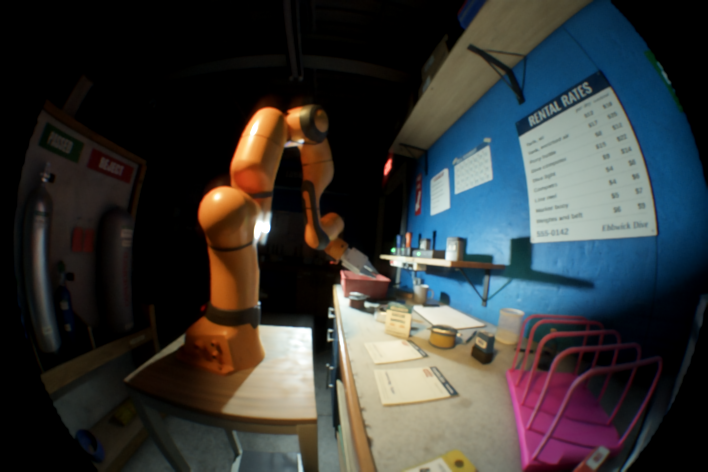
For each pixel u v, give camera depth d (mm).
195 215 2834
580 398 119
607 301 209
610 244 218
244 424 183
